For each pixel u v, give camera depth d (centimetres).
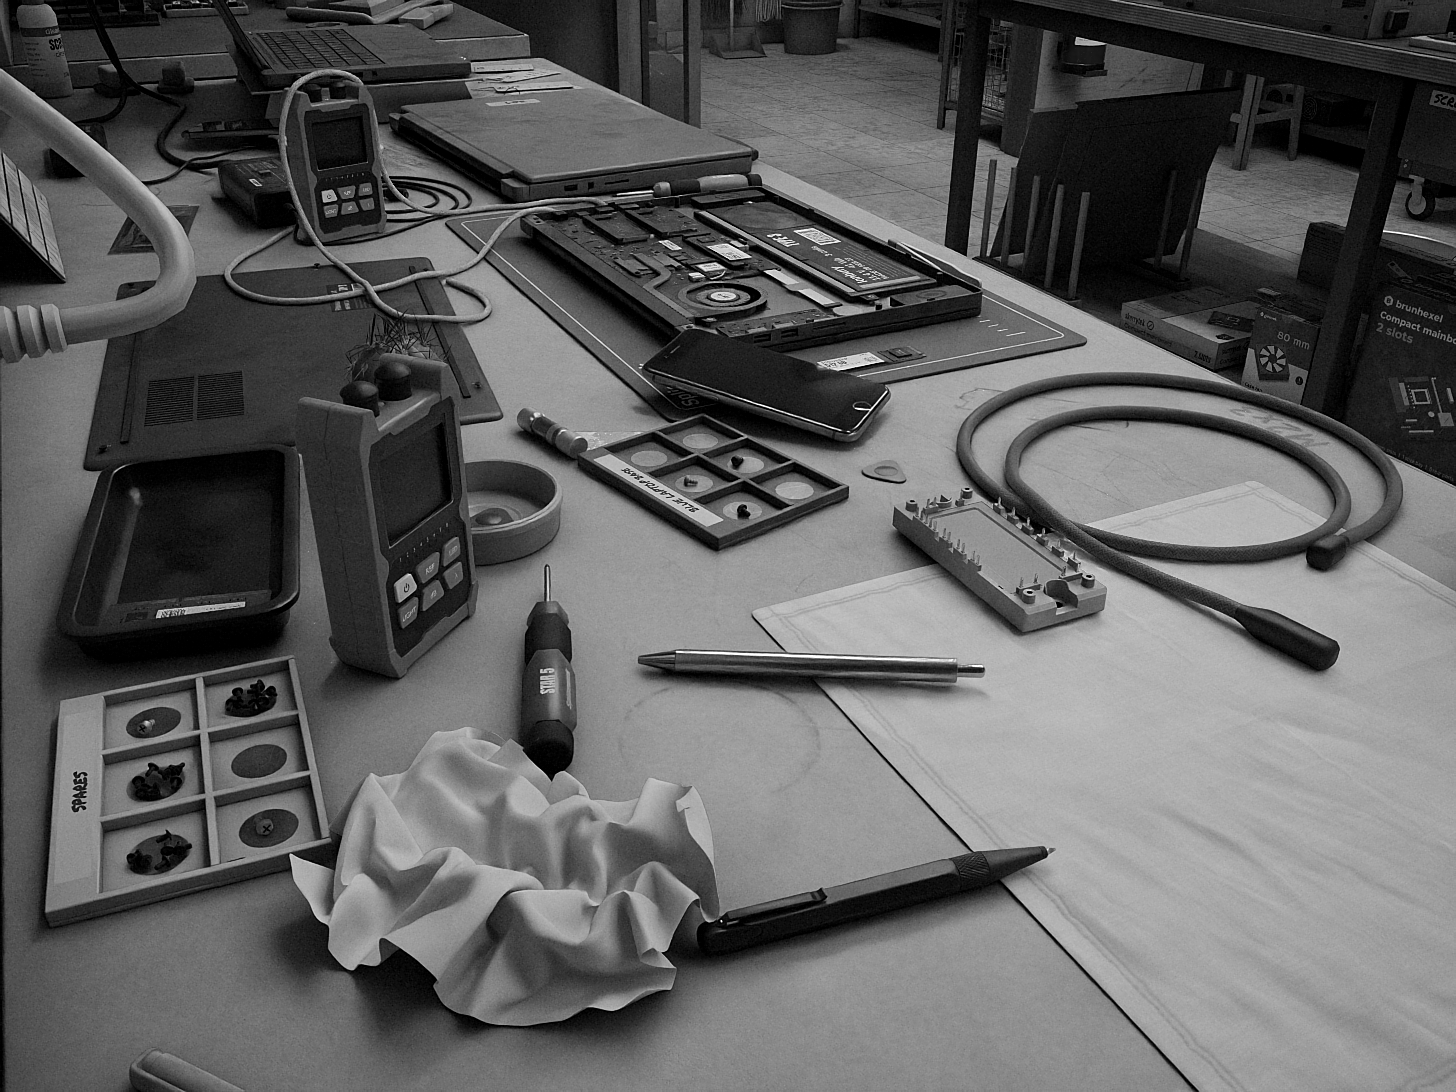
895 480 68.7
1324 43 194.7
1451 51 181.7
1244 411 77.5
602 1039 37.6
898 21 712.5
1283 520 65.3
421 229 109.3
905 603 58.2
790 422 72.8
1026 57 447.0
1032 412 77.1
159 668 53.5
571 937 38.6
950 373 82.3
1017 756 48.8
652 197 118.0
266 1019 38.1
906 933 41.2
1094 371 82.8
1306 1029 38.0
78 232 107.6
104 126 143.0
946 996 39.0
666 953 40.4
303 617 56.9
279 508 64.5
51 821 44.3
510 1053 37.1
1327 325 208.4
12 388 78.9
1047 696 52.1
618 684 52.8
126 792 46.4
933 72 612.7
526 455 71.3
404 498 51.2
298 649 54.8
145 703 51.0
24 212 101.8
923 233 378.9
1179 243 313.1
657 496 65.6
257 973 39.6
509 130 131.2
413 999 38.8
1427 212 391.0
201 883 42.4
